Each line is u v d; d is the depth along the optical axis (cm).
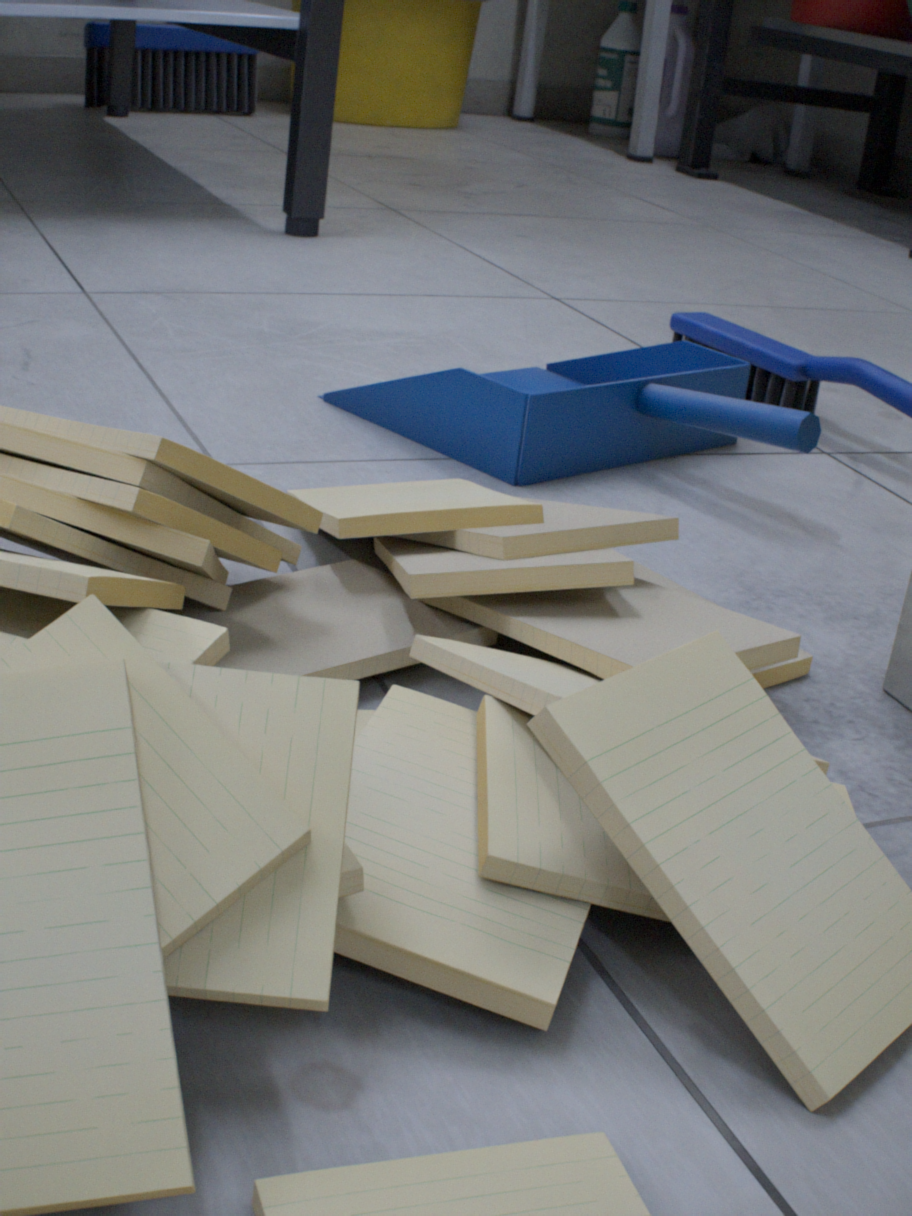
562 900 52.0
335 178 204.0
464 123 284.2
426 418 100.9
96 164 197.2
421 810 54.6
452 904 50.4
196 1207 40.1
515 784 54.9
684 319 124.2
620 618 70.7
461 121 286.9
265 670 65.2
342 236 165.9
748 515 96.3
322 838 45.0
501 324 135.7
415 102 265.6
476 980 47.4
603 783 48.9
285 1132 43.2
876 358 142.0
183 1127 38.7
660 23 250.1
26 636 57.4
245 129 243.7
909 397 106.8
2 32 263.4
